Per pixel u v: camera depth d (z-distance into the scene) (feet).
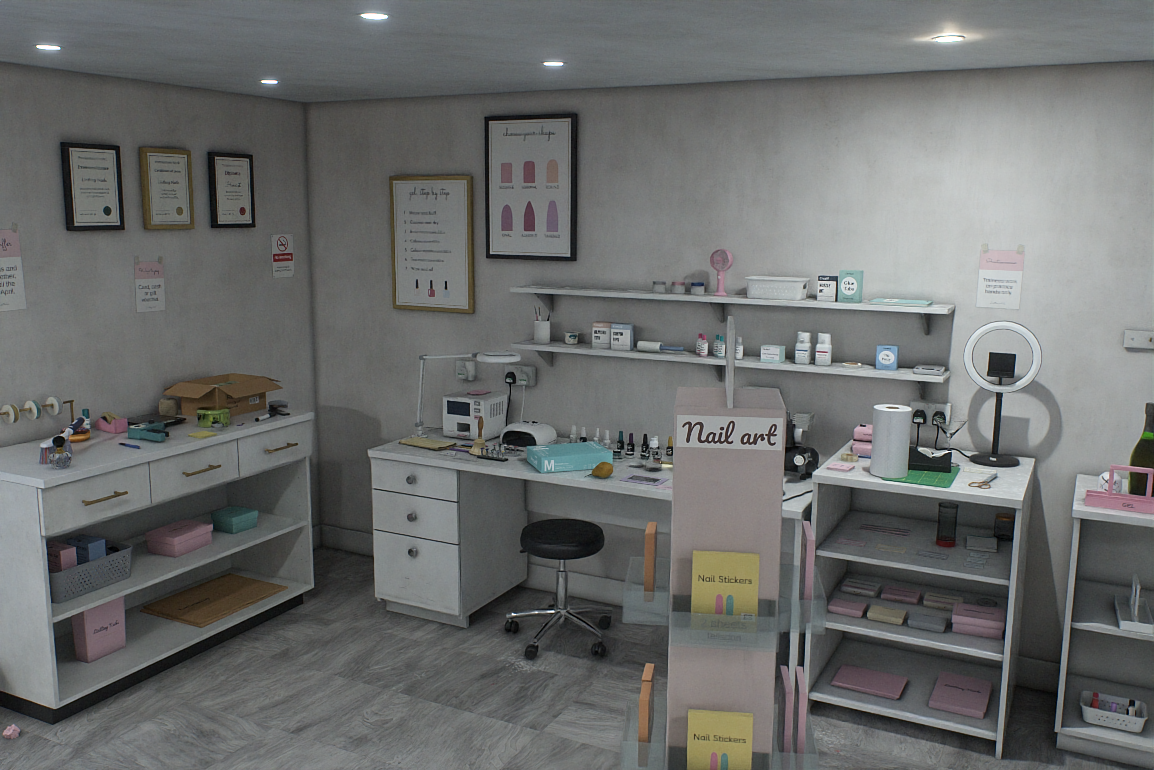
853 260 13.048
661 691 12.642
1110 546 12.079
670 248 14.159
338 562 17.114
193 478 12.948
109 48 11.017
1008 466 11.897
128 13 8.980
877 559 11.452
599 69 12.366
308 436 14.788
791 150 13.199
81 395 13.458
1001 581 10.874
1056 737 11.616
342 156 16.496
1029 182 11.990
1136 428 11.862
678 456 5.184
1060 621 12.557
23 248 12.564
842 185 12.972
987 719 11.493
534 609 14.181
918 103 12.416
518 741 11.432
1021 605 12.371
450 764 10.949
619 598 15.305
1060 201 11.871
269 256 16.267
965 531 12.478
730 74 12.727
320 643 13.945
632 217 14.349
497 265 15.472
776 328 13.641
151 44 10.716
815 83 12.936
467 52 11.089
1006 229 12.178
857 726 11.826
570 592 15.686
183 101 14.519
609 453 13.525
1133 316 11.706
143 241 14.118
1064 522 12.368
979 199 12.264
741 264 13.730
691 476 5.193
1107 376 11.919
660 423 14.626
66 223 13.039
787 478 13.097
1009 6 8.350
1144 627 10.717
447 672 13.109
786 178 13.282
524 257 15.144
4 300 12.398
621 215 14.421
